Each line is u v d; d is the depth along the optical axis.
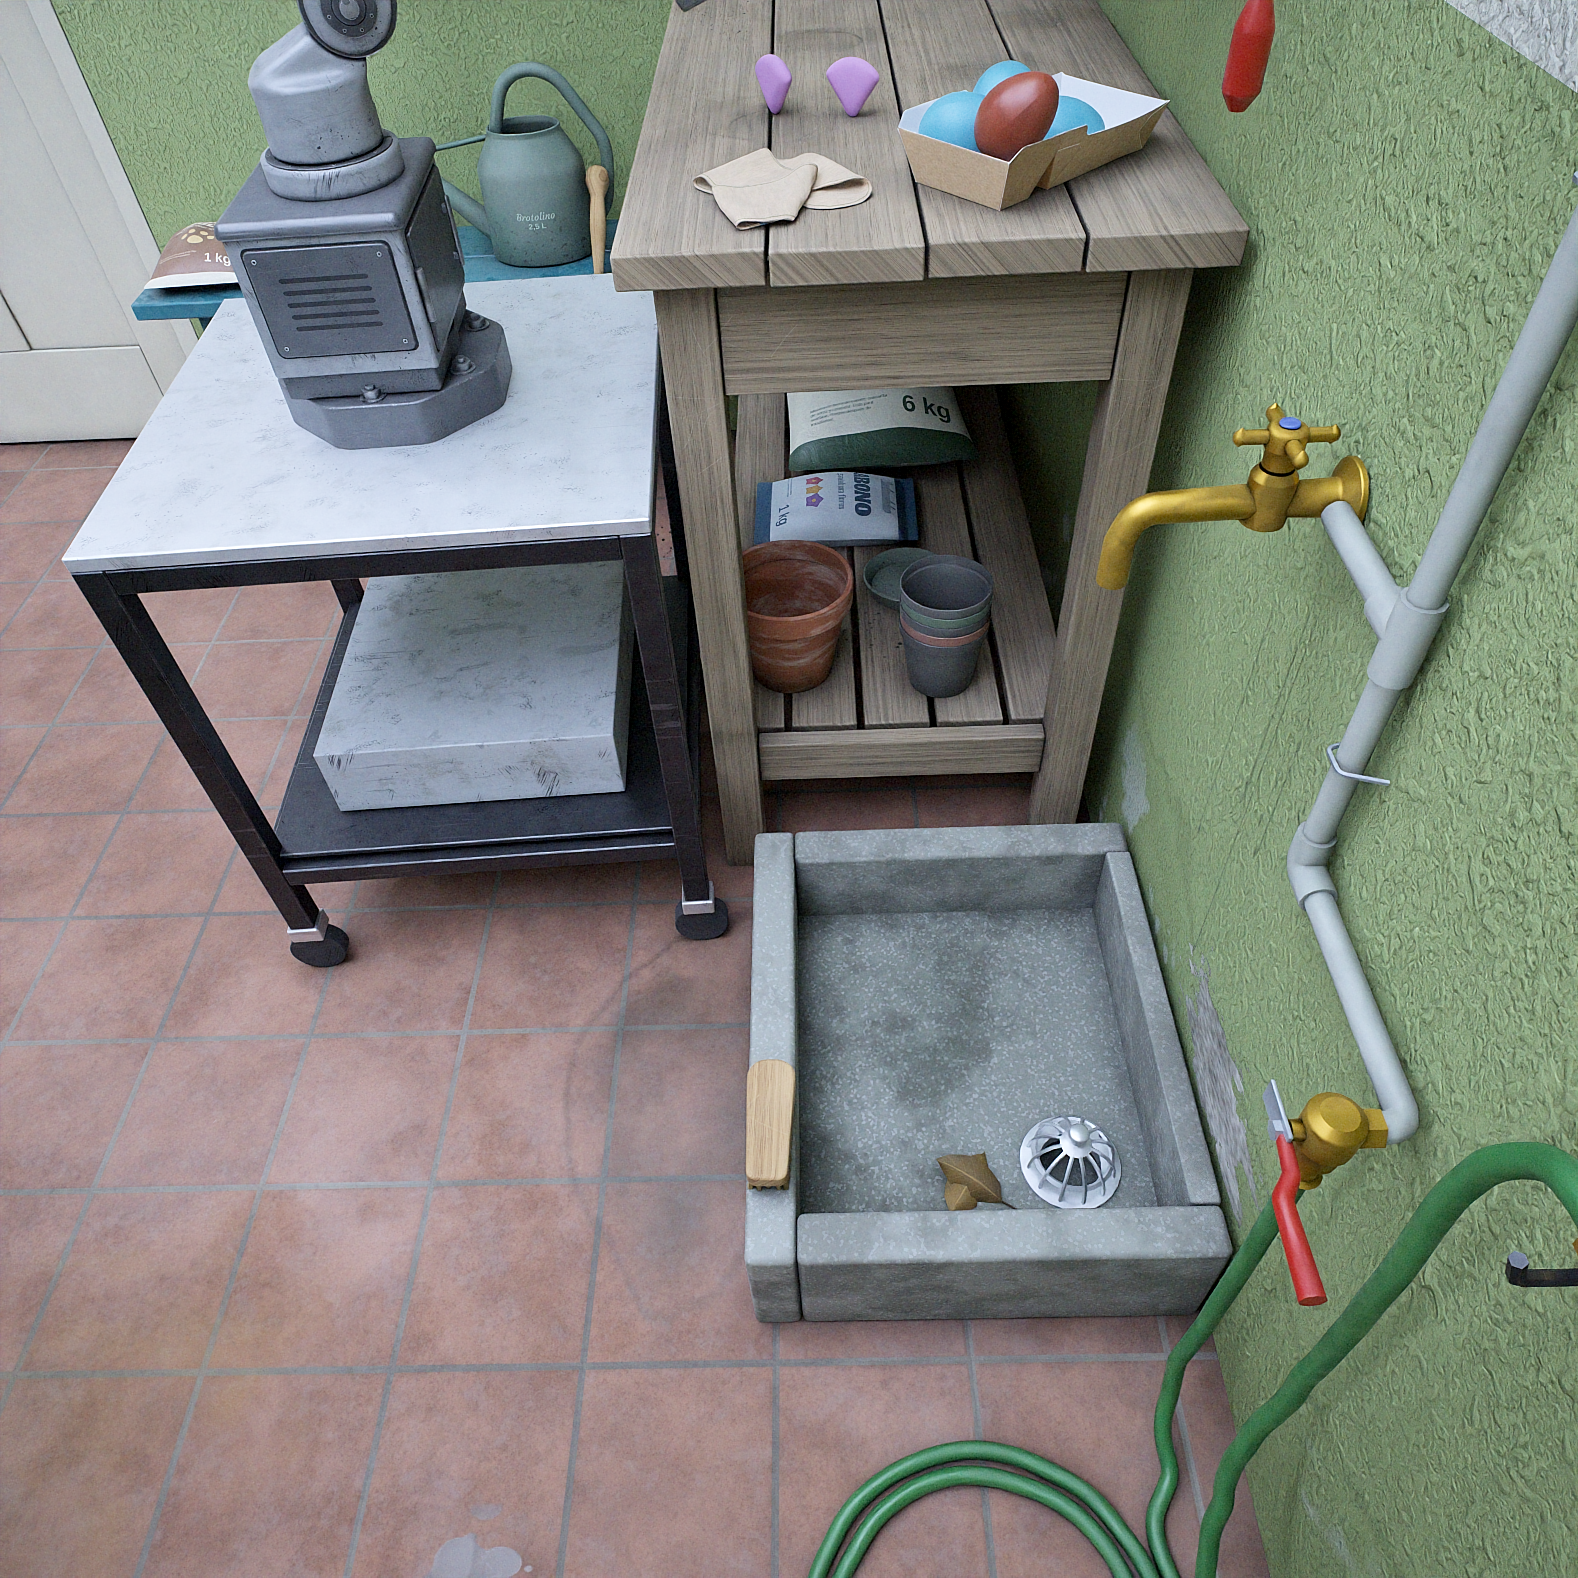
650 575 1.094
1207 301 1.102
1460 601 0.683
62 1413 1.176
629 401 1.194
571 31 1.894
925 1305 1.164
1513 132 0.618
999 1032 1.365
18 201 2.142
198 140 2.014
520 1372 1.184
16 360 2.363
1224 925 1.108
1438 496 0.704
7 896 1.645
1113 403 1.103
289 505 1.088
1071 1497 1.088
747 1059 1.417
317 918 1.478
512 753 1.367
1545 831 0.609
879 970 1.431
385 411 1.123
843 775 1.515
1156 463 1.282
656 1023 1.457
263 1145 1.367
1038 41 1.322
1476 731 0.670
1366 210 0.783
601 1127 1.364
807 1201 1.236
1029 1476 1.101
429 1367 1.191
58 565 2.196
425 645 1.480
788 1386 1.164
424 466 1.125
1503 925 0.649
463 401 1.155
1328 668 0.863
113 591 1.073
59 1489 1.129
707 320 1.042
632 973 1.510
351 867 1.386
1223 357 1.064
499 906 1.595
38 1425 1.169
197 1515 1.109
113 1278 1.267
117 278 2.240
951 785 1.712
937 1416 1.140
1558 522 0.590
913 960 1.439
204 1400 1.178
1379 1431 0.819
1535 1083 0.624
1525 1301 0.639
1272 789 0.979
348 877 1.399
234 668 1.967
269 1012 1.493
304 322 1.065
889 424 1.847
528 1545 1.080
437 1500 1.109
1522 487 0.620
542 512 1.062
